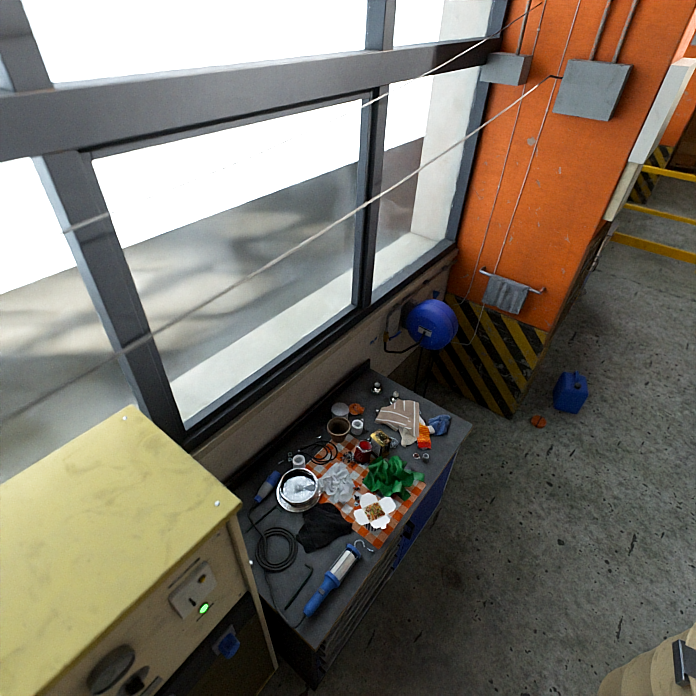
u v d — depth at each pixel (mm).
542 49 2052
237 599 1347
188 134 1059
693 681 1466
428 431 2095
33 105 776
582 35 1934
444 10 2233
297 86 1235
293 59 1222
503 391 3256
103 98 859
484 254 2784
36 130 795
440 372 3581
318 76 1282
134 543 928
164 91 947
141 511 985
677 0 1700
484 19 2141
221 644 1317
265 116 1220
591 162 2156
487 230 2688
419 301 2809
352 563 1580
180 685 1239
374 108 1592
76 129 845
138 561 900
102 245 988
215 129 1112
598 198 2216
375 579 1809
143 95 916
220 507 998
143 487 1032
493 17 2079
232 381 1851
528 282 2689
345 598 1532
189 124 1026
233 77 1064
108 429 1163
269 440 2015
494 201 2564
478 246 2783
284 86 1199
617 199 2182
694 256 5230
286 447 2029
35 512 976
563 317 2870
